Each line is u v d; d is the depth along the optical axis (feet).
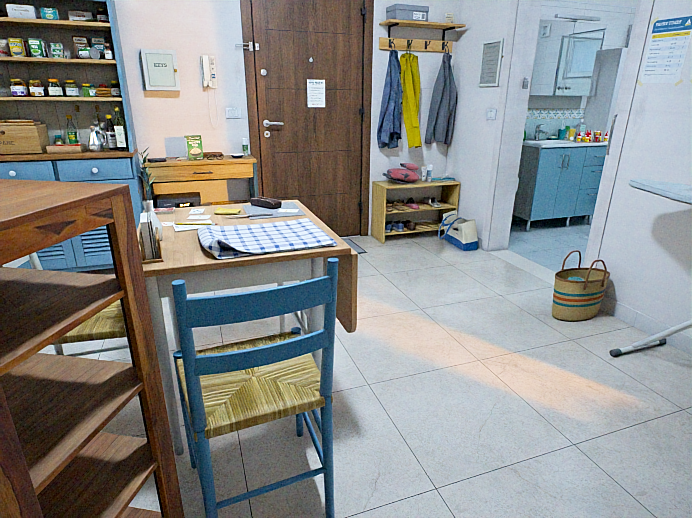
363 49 11.801
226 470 5.037
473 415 5.937
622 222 8.313
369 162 12.871
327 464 4.197
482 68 11.606
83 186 2.993
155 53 10.000
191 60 10.512
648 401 6.236
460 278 10.455
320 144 12.246
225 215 6.260
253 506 4.596
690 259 7.233
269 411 3.779
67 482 3.463
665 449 5.382
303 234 5.269
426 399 6.247
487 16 11.234
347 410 6.016
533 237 13.589
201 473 3.673
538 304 9.159
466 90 12.401
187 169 10.286
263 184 12.073
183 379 4.185
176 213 6.349
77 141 9.946
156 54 10.016
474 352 7.411
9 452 2.287
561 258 11.813
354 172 12.863
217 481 4.892
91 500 3.310
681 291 7.426
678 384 6.614
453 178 13.347
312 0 10.978
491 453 5.303
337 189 12.857
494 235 12.178
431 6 12.035
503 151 11.367
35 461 2.655
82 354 6.274
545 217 13.966
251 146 11.590
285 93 11.486
